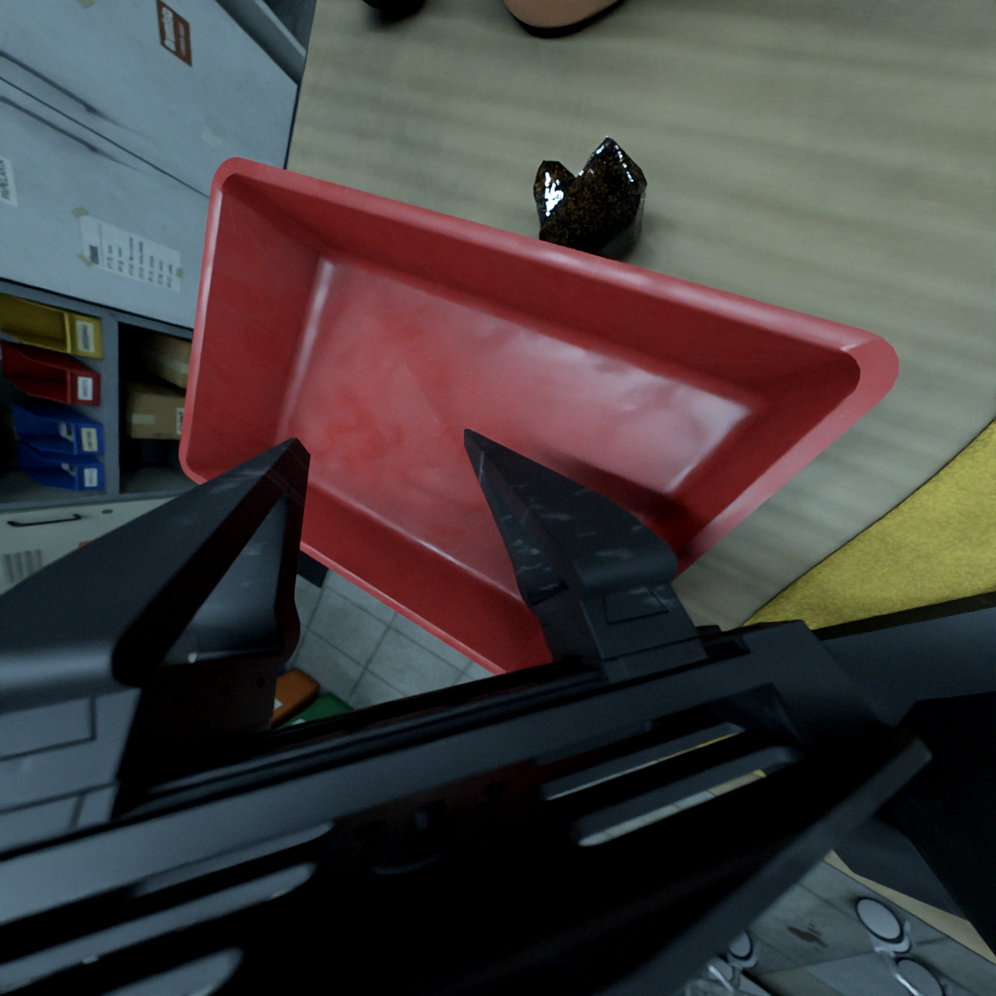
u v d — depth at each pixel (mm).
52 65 704
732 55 108
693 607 158
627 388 142
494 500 97
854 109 102
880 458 120
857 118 102
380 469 204
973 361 106
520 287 122
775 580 142
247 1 837
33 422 1182
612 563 56
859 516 126
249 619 75
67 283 892
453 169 148
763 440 108
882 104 99
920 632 120
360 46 149
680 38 111
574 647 66
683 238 125
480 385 166
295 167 176
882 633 124
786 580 141
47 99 722
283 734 63
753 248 118
